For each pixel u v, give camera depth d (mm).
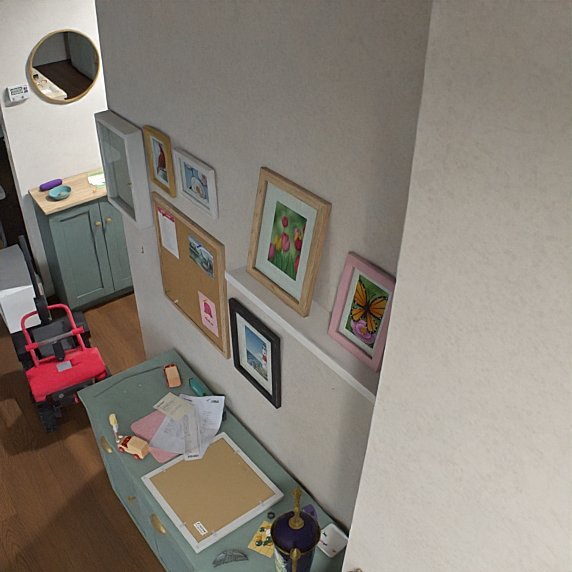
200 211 1778
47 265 3924
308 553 1309
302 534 1285
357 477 1581
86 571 2383
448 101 469
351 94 1061
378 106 1017
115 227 3693
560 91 382
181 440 2030
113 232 3693
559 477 511
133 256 2489
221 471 1905
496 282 500
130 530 2567
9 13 2938
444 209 520
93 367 2992
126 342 3652
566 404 478
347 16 988
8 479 2764
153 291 2432
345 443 1567
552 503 529
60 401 2970
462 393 588
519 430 536
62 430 3048
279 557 1338
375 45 964
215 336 2008
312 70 1123
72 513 2626
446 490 668
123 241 3786
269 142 1341
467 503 643
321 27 1053
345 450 1581
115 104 2049
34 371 2918
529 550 579
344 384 1461
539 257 452
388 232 1125
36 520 2581
